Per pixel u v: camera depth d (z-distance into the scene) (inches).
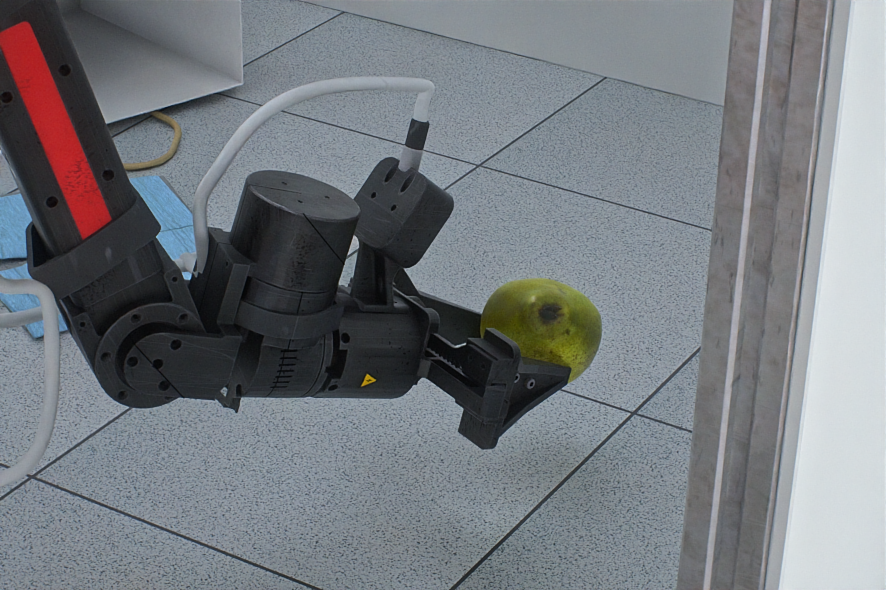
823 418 26.69
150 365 43.66
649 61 72.51
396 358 47.05
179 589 47.36
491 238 62.74
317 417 53.83
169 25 73.26
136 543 48.82
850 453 28.21
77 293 42.89
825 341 25.90
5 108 40.48
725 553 27.66
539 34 74.31
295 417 53.80
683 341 57.81
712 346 26.23
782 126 24.91
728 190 25.29
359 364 46.52
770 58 24.57
